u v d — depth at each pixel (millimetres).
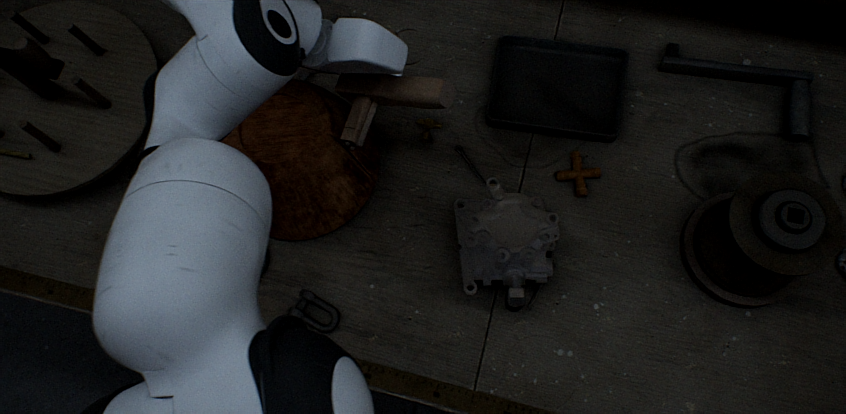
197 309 429
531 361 950
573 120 1053
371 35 795
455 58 1106
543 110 1062
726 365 931
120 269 434
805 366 923
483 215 892
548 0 1126
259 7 666
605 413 923
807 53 1062
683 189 1010
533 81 1078
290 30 695
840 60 1055
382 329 979
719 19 1092
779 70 1023
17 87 1088
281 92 944
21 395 1895
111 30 1108
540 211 888
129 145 1044
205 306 432
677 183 1014
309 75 1116
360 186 1002
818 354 927
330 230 1016
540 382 941
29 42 905
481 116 1071
